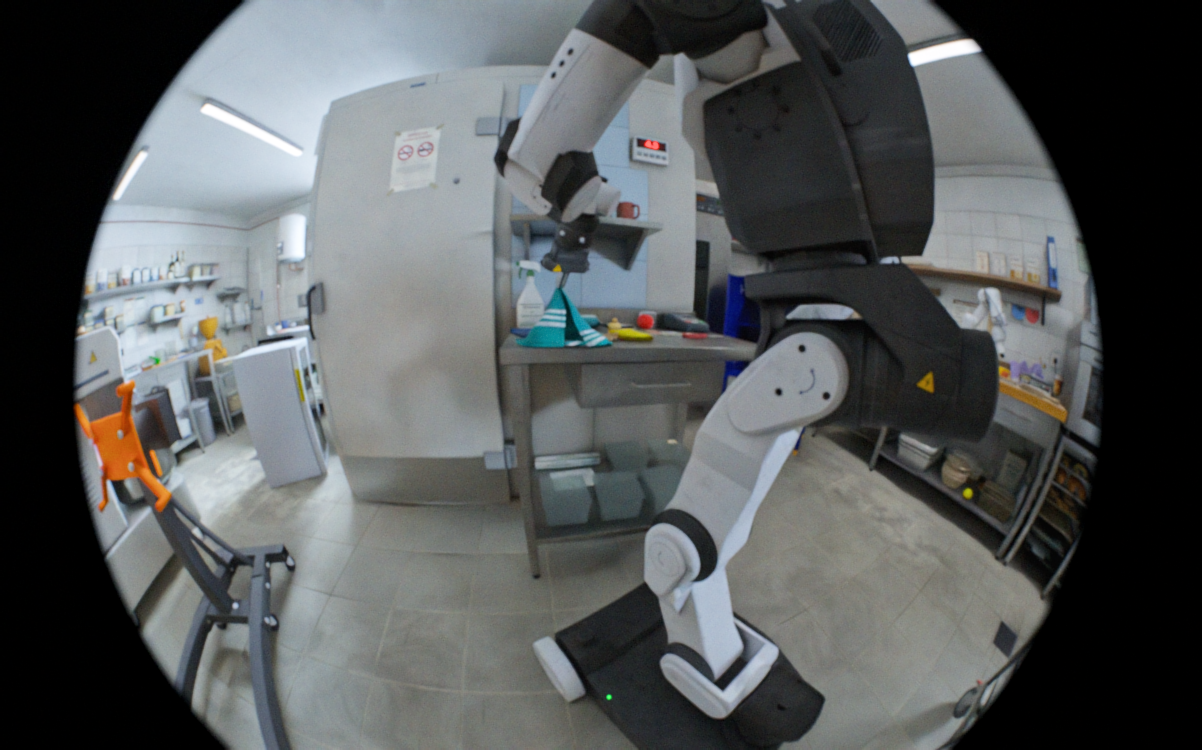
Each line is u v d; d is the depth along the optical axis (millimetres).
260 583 466
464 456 1275
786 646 592
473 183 958
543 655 535
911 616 453
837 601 690
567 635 585
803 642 584
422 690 469
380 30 492
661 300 1314
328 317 977
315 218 832
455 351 1140
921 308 143
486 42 825
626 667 522
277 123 738
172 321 894
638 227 984
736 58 145
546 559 1072
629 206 998
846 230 175
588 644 552
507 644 690
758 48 129
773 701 273
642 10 114
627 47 149
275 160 1110
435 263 1024
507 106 927
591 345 707
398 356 1096
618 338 868
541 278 1189
